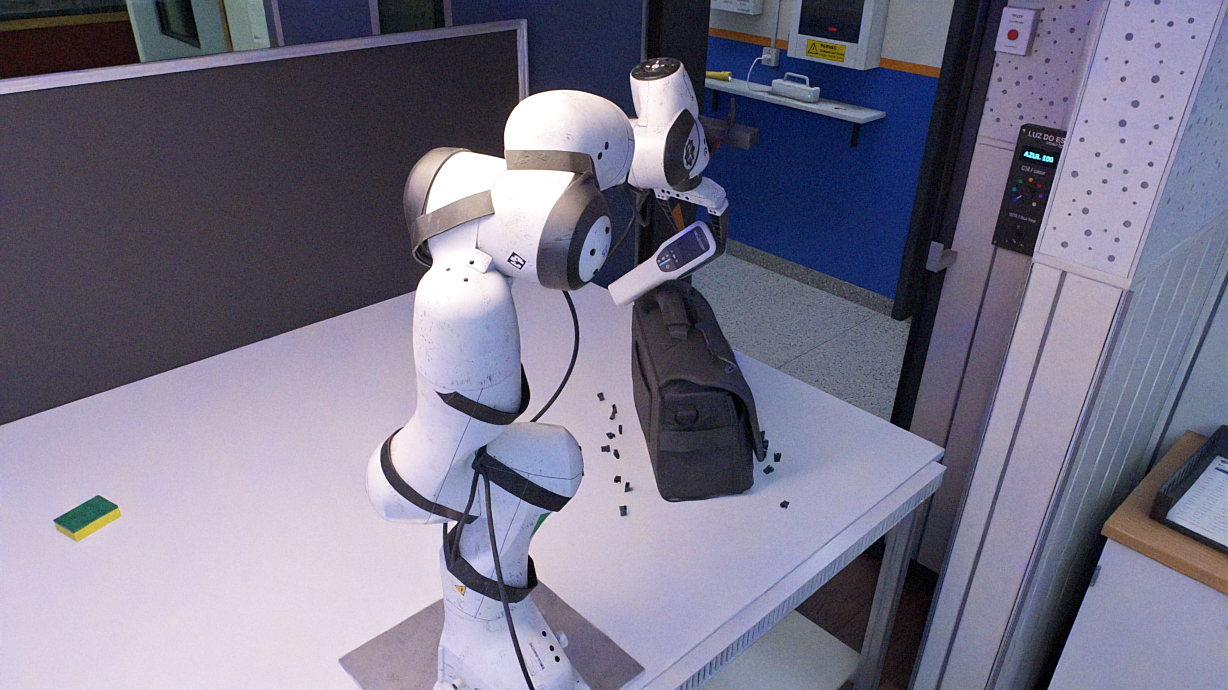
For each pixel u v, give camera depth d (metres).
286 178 1.916
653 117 1.164
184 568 1.374
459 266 0.837
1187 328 1.763
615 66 2.518
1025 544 1.594
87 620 1.277
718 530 1.475
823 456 1.666
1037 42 1.852
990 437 1.573
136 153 1.689
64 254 1.669
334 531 1.455
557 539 1.448
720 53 4.329
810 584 1.396
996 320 2.129
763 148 4.331
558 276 0.828
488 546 1.048
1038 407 1.486
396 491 0.973
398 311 2.166
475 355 0.841
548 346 2.024
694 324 1.523
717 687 1.960
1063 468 1.490
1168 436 1.924
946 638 1.806
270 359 1.948
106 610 1.295
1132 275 1.305
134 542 1.423
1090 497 1.738
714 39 4.327
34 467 1.591
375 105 1.997
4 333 1.649
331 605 1.312
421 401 0.915
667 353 1.460
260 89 1.805
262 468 1.601
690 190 1.340
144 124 1.679
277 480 1.571
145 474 1.579
